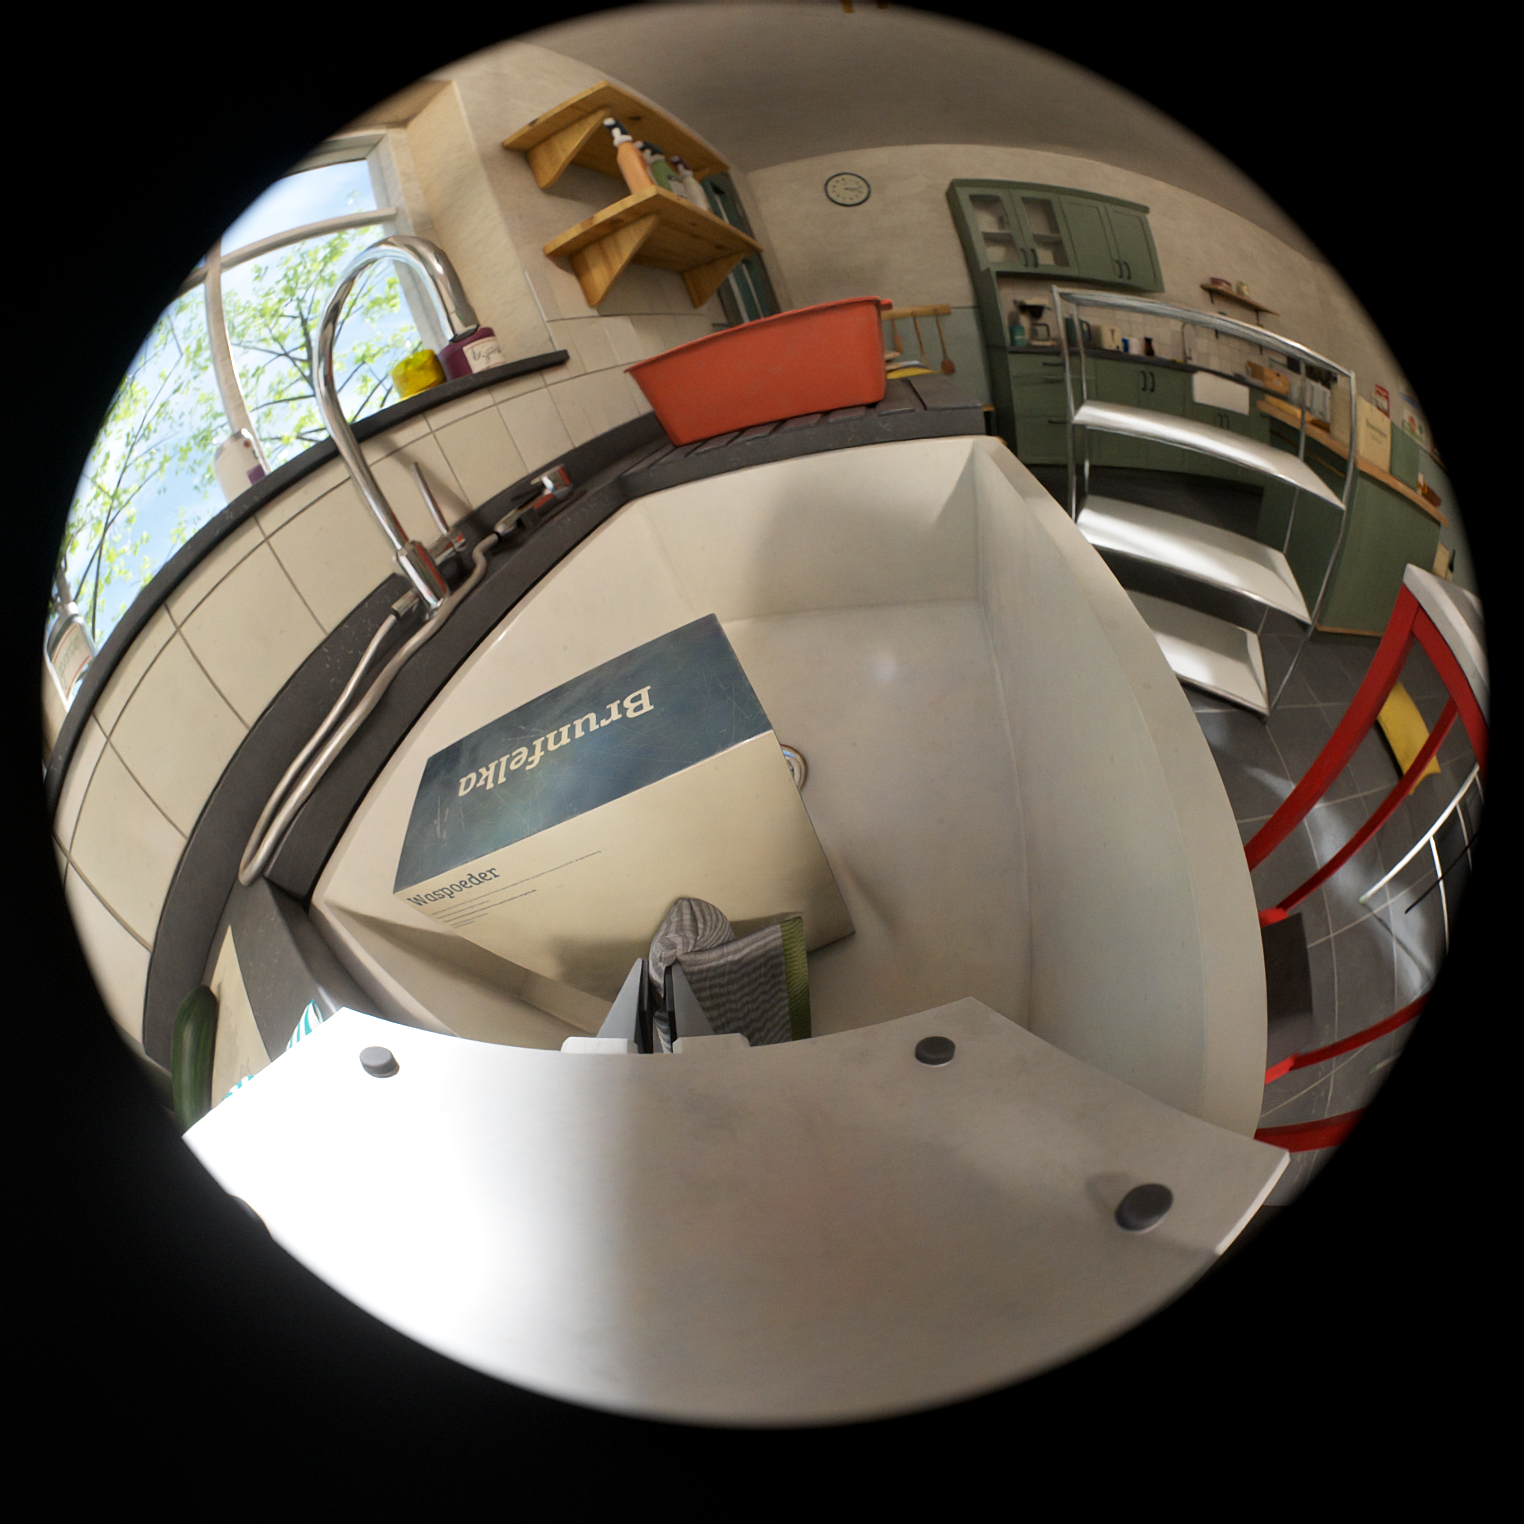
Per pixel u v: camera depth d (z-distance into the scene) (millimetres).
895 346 2378
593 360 653
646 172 359
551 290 505
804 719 513
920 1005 270
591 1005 330
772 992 172
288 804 191
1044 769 282
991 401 2481
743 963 155
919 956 298
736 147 1061
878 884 352
